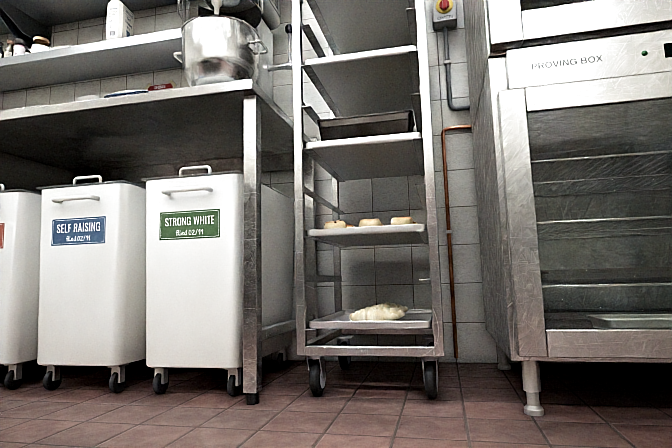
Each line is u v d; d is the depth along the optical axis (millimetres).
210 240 1328
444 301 1764
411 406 1157
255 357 1222
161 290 1347
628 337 959
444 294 1767
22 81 2282
